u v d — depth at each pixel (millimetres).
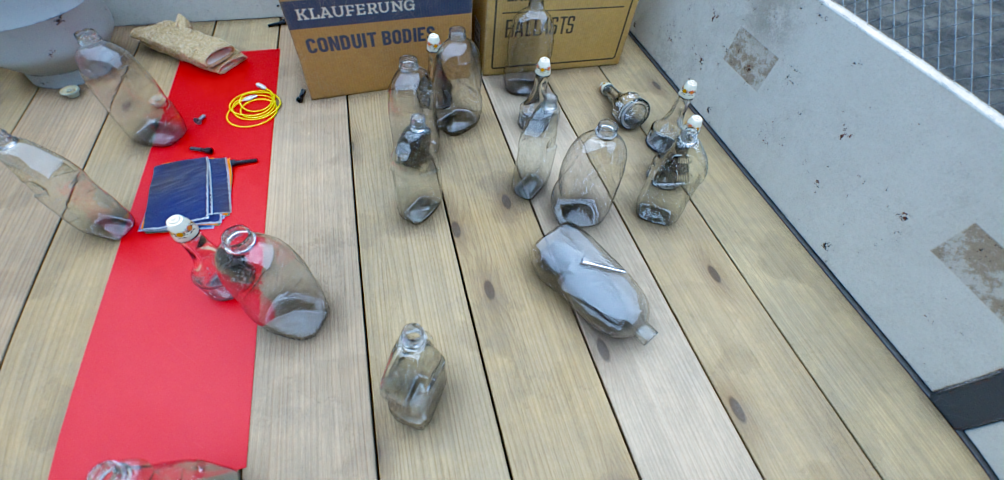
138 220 862
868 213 820
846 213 861
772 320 841
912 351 784
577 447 669
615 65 1360
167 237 842
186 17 1312
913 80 715
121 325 728
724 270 901
